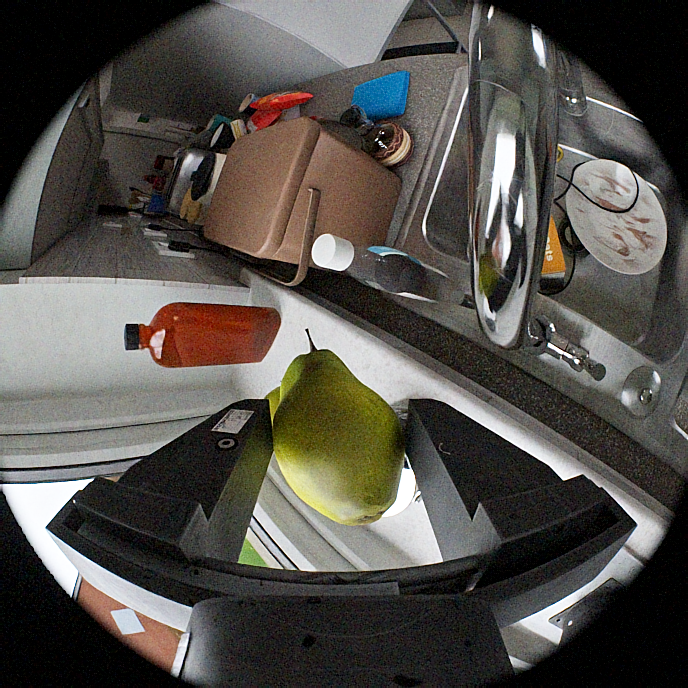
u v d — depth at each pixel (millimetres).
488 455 77
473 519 52
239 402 116
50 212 248
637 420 209
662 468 166
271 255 341
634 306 310
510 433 211
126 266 350
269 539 291
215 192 435
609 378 244
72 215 465
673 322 196
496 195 51
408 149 395
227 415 103
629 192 266
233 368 504
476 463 74
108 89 1230
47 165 156
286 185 297
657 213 221
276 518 308
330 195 346
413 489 204
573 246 356
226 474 69
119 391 352
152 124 3545
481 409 231
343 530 304
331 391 111
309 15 415
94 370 307
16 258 178
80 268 271
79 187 444
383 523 296
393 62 411
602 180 302
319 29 474
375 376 302
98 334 296
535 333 139
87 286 259
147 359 373
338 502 96
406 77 393
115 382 342
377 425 106
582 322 270
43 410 229
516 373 335
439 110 369
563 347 243
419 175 408
